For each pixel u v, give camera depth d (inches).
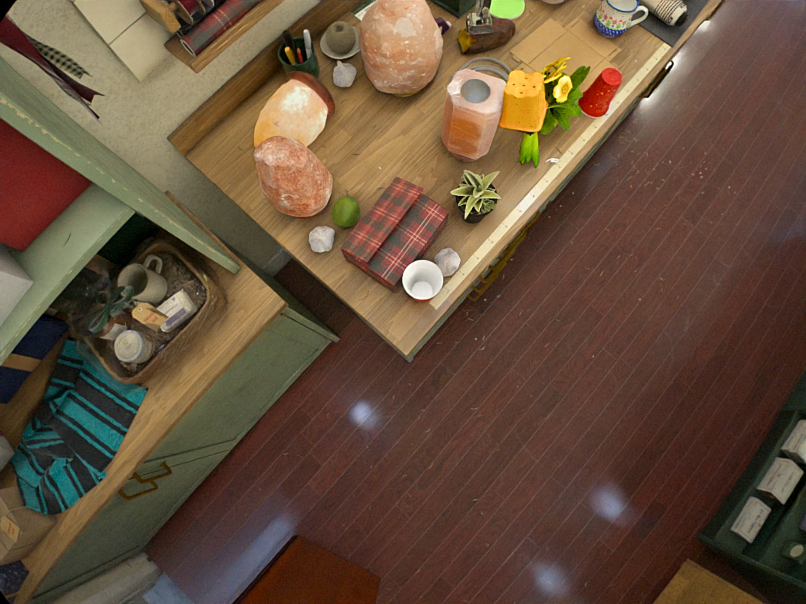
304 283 73.90
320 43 41.14
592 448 68.46
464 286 37.26
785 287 73.34
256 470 68.08
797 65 83.14
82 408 37.25
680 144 78.76
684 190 76.93
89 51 26.35
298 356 60.22
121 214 24.52
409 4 32.42
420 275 36.04
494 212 38.54
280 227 38.38
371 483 67.67
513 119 32.47
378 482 67.69
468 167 39.39
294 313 46.24
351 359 71.39
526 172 39.27
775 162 78.21
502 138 39.94
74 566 43.54
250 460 68.38
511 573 64.89
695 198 76.63
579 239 75.14
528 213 38.51
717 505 66.36
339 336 72.13
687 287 73.42
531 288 73.52
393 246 35.10
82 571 46.87
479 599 64.17
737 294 73.14
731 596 50.87
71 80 18.55
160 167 39.28
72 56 25.57
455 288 37.22
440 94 40.87
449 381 70.63
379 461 68.30
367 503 67.09
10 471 36.44
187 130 37.86
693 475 67.39
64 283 24.16
